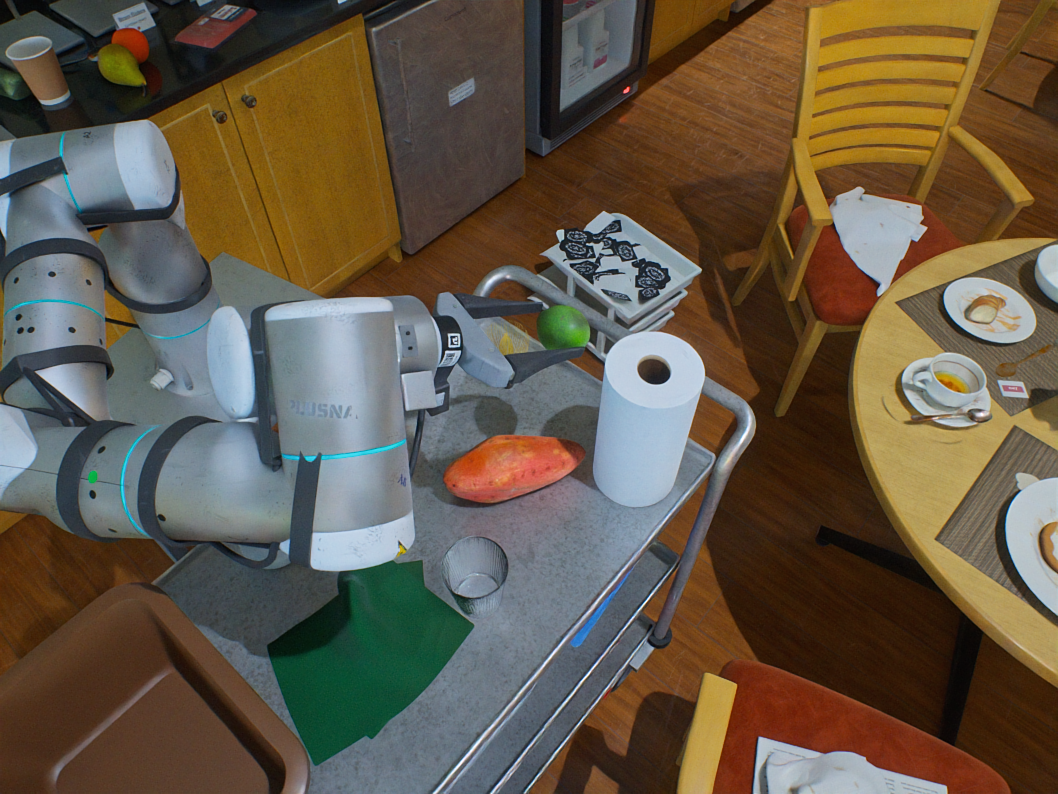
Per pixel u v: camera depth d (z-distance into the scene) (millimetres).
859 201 1933
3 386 793
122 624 812
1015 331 1370
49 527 1940
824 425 2139
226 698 768
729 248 2595
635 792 1565
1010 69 3343
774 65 3341
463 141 2405
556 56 2540
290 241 2094
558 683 1205
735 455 1028
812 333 1865
